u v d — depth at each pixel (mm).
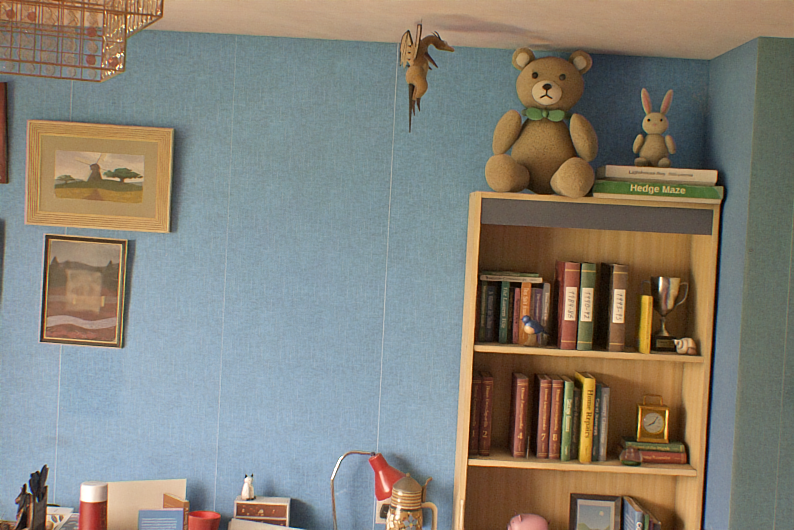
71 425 4149
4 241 4125
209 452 4158
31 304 4133
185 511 3804
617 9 3284
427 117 4129
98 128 4053
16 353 4138
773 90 3607
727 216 3831
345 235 4139
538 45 4007
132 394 4148
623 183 3825
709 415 3919
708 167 4082
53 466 4153
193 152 4123
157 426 4153
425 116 4129
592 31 3669
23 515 3617
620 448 4062
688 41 3764
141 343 4143
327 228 4138
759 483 3646
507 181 3809
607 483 4154
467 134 4133
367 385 4157
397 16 3580
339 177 4132
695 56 4072
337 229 4138
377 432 4163
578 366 4139
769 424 3640
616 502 4085
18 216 4123
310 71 4119
